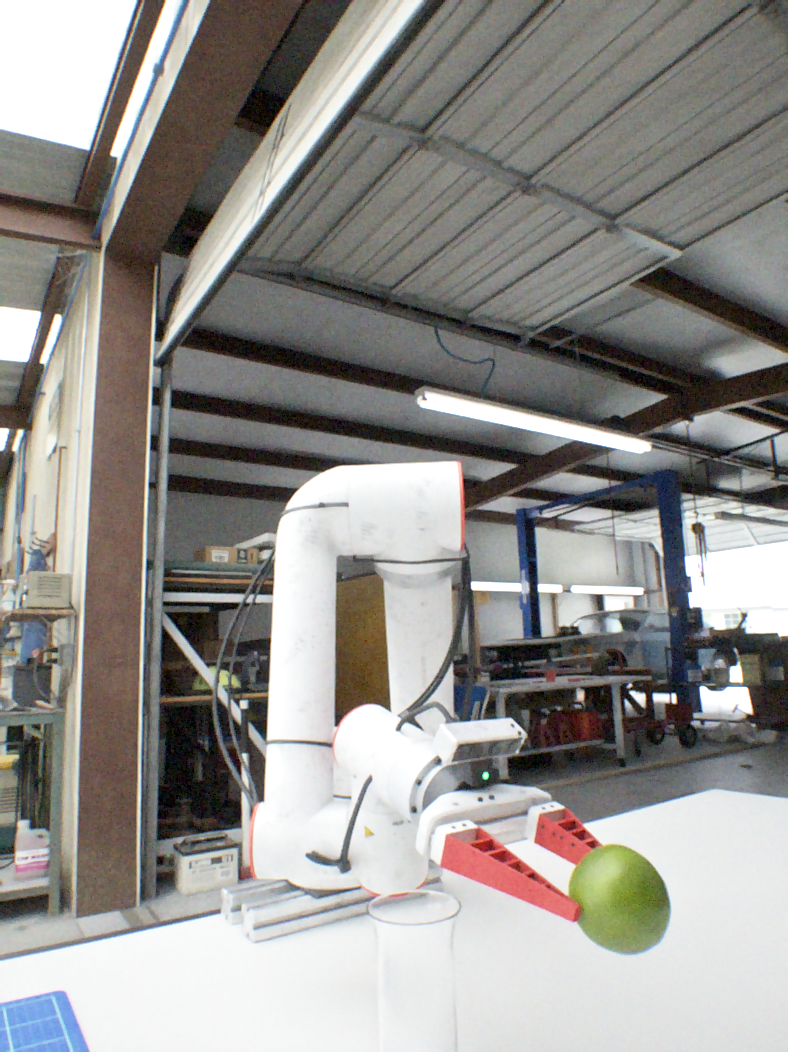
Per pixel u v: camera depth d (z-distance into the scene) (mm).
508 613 13050
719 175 3230
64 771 3211
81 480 3434
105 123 2793
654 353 7112
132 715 3043
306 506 850
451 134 2917
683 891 1016
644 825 1407
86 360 3549
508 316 4647
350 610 5121
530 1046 627
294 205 3287
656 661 10309
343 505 837
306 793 732
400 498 839
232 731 830
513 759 6112
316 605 817
